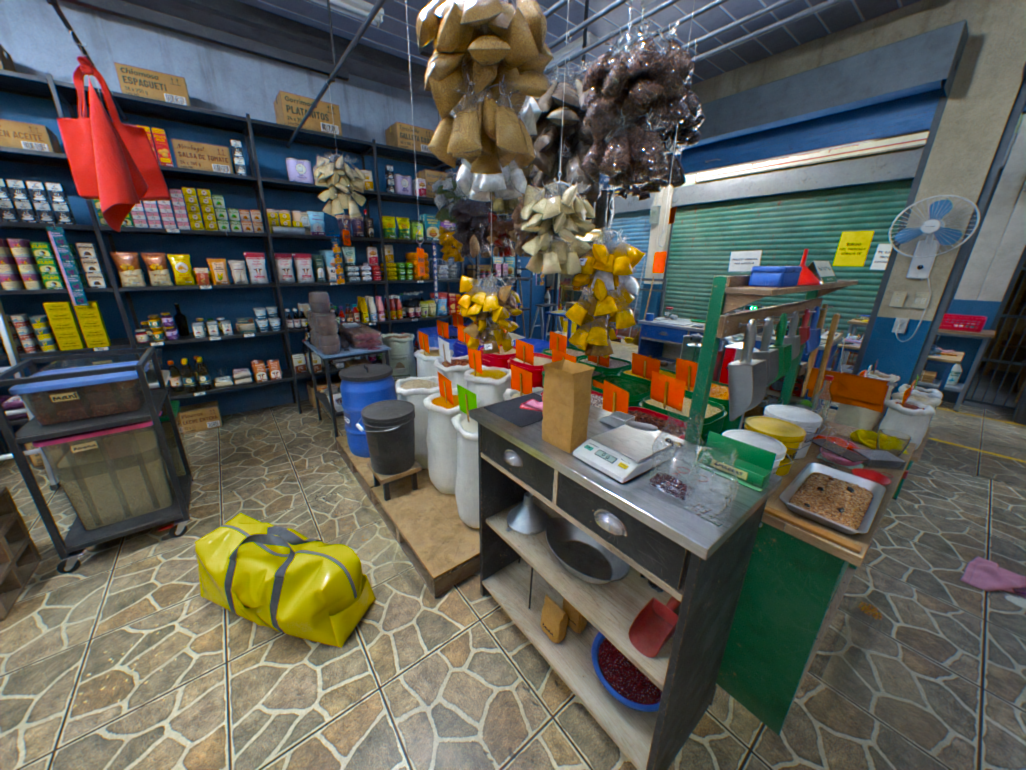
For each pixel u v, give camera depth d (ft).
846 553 3.143
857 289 15.344
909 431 7.628
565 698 4.293
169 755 3.779
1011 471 9.087
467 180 15.236
